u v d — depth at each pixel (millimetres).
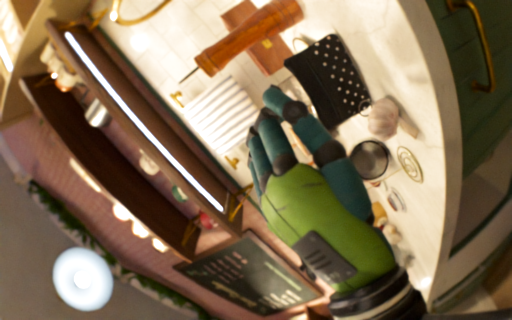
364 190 101
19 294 472
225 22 409
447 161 155
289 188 110
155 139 604
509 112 136
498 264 607
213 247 1072
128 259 1204
